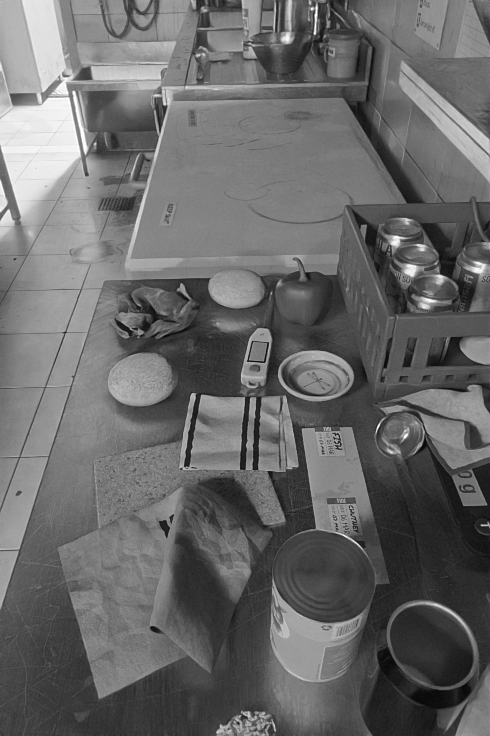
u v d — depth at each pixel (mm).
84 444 652
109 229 2982
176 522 515
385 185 1227
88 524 568
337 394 677
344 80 1817
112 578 518
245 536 536
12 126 4381
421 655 436
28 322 2330
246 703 440
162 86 1796
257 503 580
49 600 507
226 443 638
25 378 2056
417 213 845
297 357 740
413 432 635
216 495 557
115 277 2600
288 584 408
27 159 3812
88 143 3868
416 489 597
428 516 570
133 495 590
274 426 663
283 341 799
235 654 469
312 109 1676
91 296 2478
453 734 422
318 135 1491
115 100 3291
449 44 1188
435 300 653
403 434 643
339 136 1483
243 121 1594
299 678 453
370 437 655
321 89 1815
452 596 501
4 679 456
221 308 866
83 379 741
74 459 635
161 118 3362
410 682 347
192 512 525
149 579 517
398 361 655
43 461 1749
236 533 533
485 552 518
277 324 831
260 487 596
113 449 646
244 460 619
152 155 1461
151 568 525
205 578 496
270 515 568
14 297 2479
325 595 401
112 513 573
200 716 433
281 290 793
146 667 458
